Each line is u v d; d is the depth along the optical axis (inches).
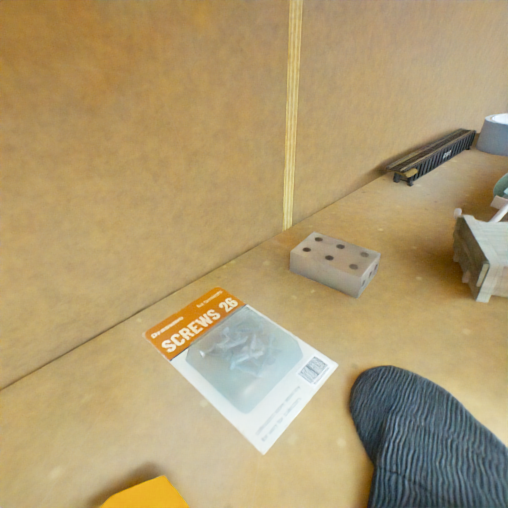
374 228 16.94
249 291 12.93
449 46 23.35
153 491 7.19
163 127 10.36
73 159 8.90
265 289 13.02
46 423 8.81
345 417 8.75
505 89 38.09
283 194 16.05
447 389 9.40
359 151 19.88
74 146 8.80
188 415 8.85
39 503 7.51
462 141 25.59
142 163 10.29
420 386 9.21
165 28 9.37
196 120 11.10
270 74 12.70
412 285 13.15
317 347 10.63
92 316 11.04
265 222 15.84
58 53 7.91
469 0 22.64
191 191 12.00
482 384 9.54
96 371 10.05
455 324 11.42
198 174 11.95
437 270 13.94
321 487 7.46
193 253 13.19
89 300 10.74
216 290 12.96
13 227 8.51
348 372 9.86
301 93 14.33
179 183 11.51
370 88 18.14
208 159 12.03
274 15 11.85
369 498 7.15
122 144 9.66
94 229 9.99
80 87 8.43
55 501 7.49
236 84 11.74
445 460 7.49
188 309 12.10
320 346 10.66
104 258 10.56
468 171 23.28
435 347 10.61
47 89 7.99
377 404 8.75
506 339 10.88
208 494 7.39
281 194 15.93
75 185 9.17
